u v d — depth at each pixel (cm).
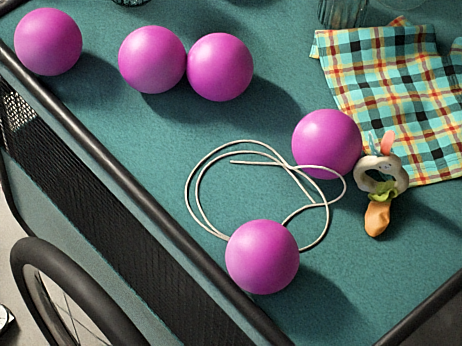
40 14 147.4
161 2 160.4
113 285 182.2
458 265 142.0
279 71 155.5
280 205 145.0
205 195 145.2
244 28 158.8
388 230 144.0
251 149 149.0
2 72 160.3
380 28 156.1
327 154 140.5
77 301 168.6
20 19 157.7
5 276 223.6
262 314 136.6
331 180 147.2
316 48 157.1
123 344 165.3
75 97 151.7
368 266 141.3
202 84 146.9
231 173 147.0
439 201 146.4
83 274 170.0
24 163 181.7
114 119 150.3
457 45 155.0
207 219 143.5
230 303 141.4
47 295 190.8
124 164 146.9
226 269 140.1
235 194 145.5
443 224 144.8
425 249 142.9
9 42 155.7
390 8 161.9
